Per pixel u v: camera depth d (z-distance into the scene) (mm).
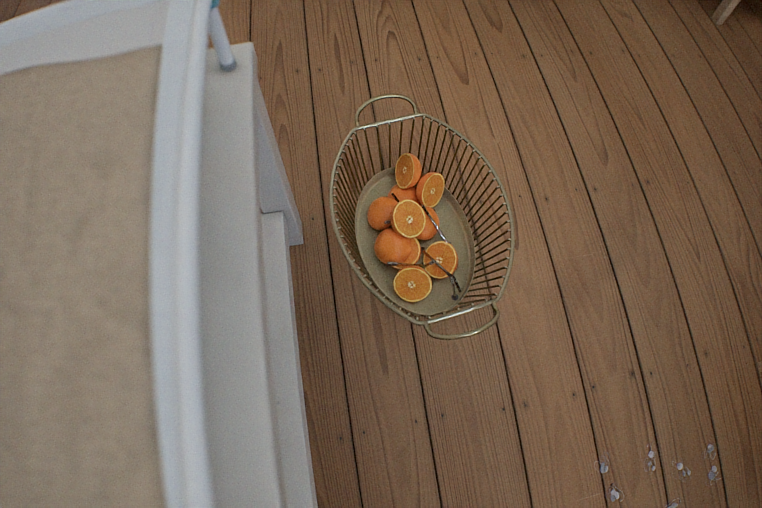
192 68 305
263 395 345
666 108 1066
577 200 956
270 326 688
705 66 1140
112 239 252
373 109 1033
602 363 828
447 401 803
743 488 727
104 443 210
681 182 983
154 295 249
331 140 997
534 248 913
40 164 272
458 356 833
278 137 998
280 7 1158
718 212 957
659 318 862
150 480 204
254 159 427
